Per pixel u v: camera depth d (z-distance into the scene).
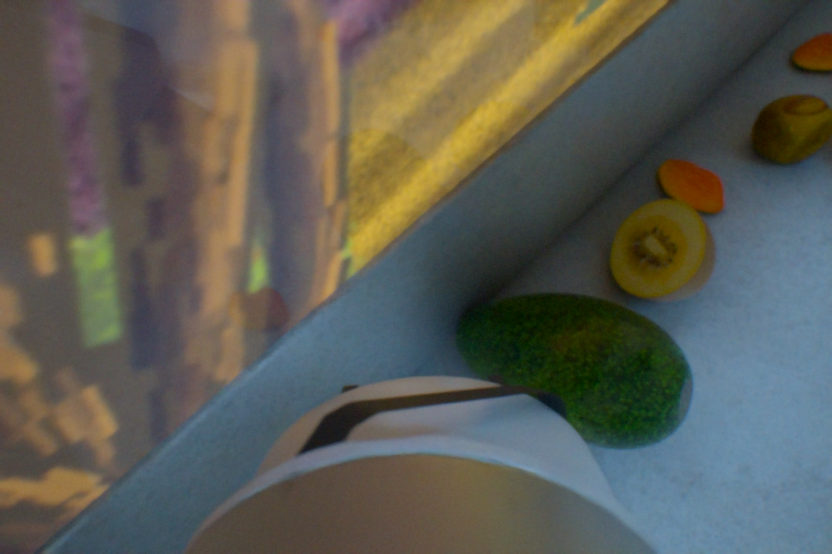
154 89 0.116
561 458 0.096
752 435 0.269
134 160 0.123
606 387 0.223
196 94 0.124
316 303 0.210
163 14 0.108
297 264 0.187
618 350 0.226
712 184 0.327
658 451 0.273
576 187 0.307
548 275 0.329
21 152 0.107
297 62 0.136
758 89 0.361
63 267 0.128
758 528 0.251
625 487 0.269
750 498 0.257
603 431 0.230
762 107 0.354
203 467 0.222
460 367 0.313
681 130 0.358
